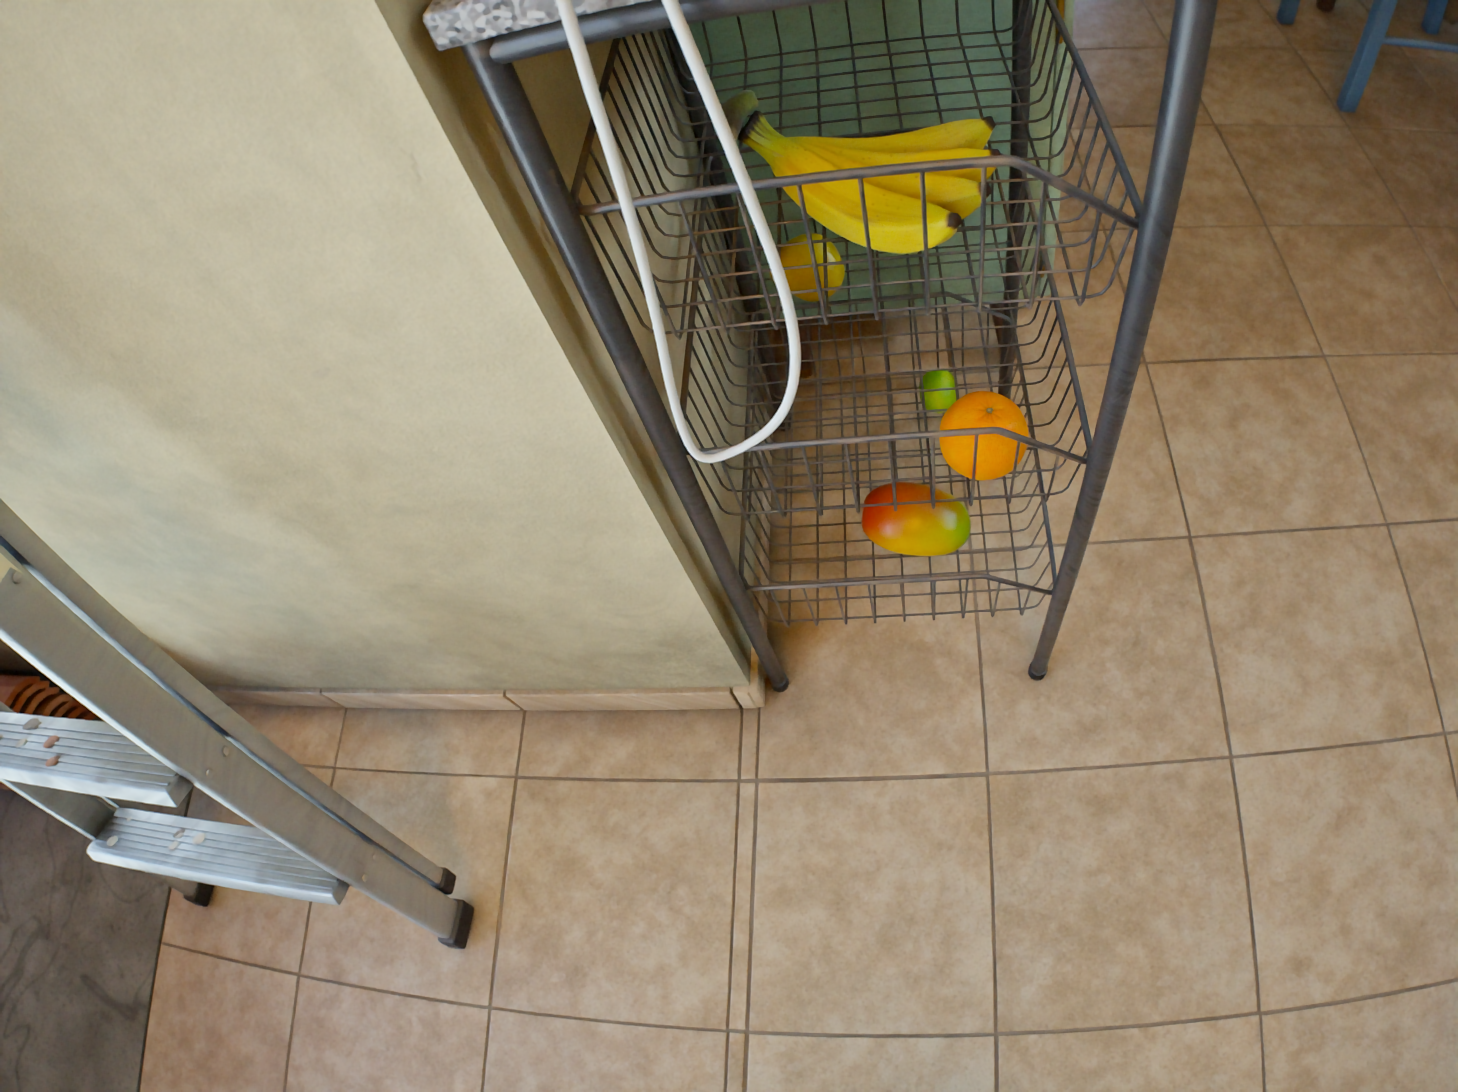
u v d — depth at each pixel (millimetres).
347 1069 935
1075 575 767
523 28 330
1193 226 1305
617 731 1092
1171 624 1003
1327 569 985
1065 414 1179
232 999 1005
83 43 302
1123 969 829
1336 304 1172
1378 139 1328
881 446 1217
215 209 401
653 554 731
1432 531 969
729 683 1010
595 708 1097
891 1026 855
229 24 306
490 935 992
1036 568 1079
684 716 1084
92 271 436
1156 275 441
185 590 862
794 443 639
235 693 1179
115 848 870
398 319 482
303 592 844
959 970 870
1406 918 767
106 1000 1032
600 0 318
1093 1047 797
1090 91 503
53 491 677
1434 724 858
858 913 924
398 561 767
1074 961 846
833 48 705
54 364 513
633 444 632
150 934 1074
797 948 919
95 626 552
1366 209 1251
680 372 780
